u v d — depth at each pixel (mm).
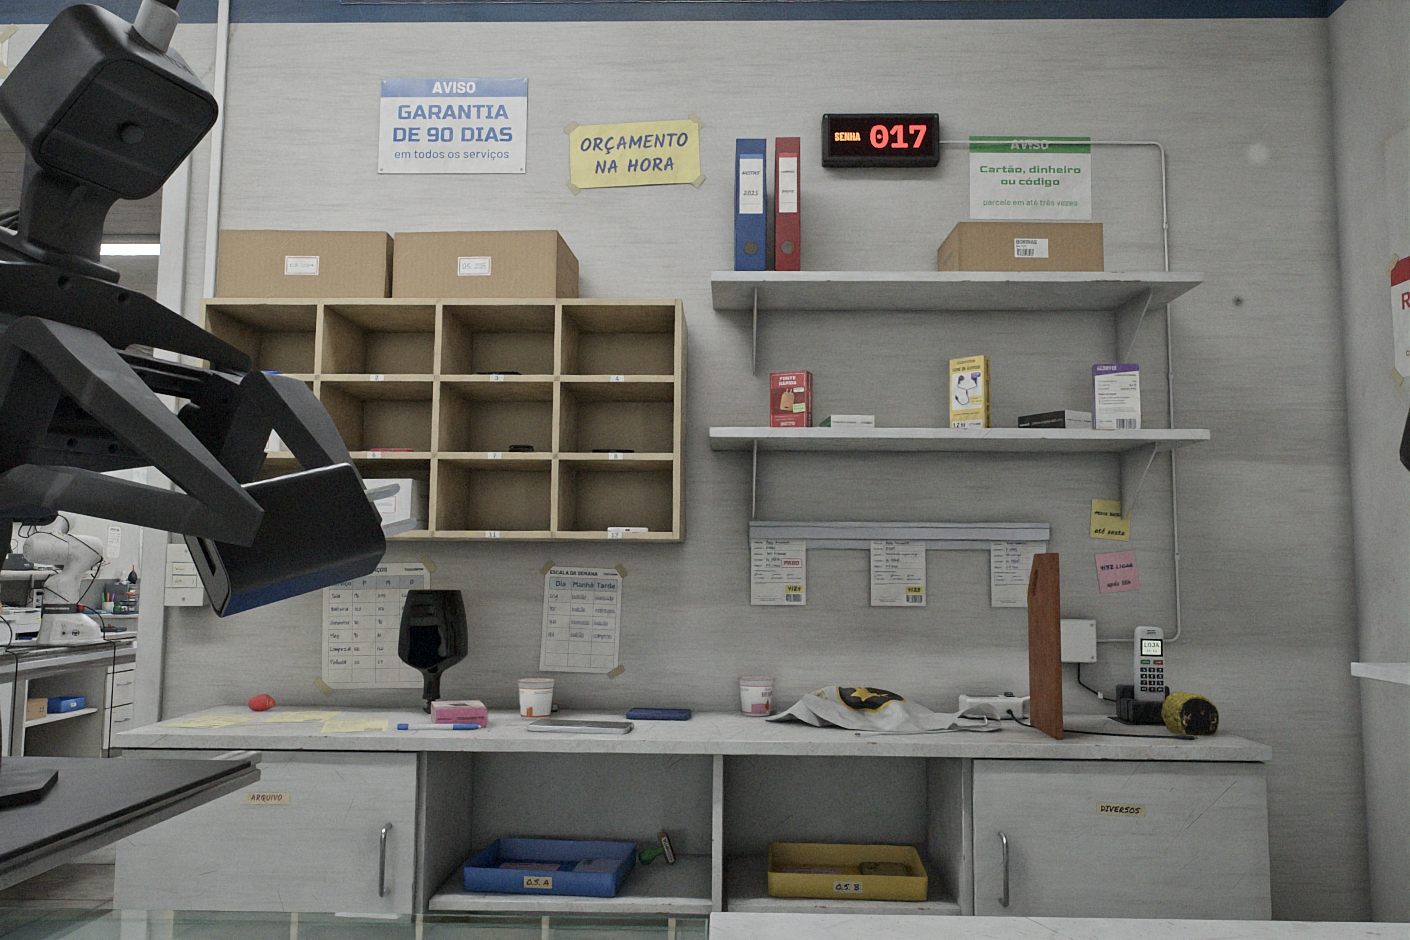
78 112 325
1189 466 2096
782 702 2072
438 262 1953
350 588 2110
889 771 2043
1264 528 2081
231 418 361
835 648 2080
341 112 2206
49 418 299
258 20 2230
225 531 281
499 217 2177
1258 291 2125
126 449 348
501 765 2062
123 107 334
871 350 2133
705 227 2165
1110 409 1978
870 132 2136
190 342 383
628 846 1955
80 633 3875
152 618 2103
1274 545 2078
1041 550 2080
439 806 1819
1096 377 1988
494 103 2198
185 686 2103
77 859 4305
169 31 345
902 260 2149
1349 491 2084
